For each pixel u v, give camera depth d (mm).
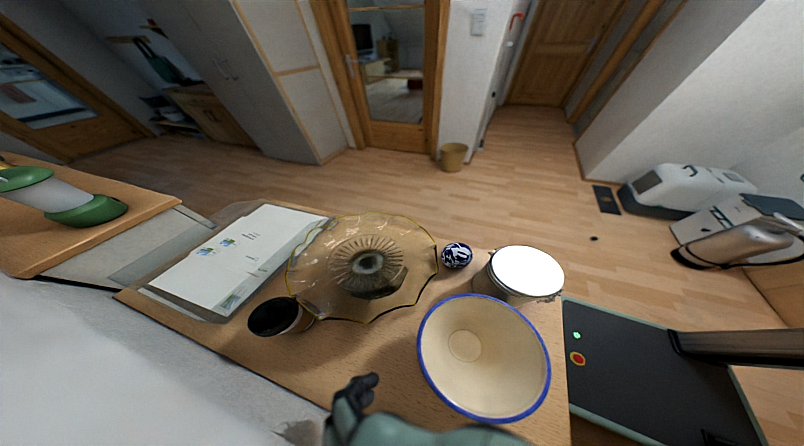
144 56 2313
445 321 295
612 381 695
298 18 1527
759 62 1076
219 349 344
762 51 1045
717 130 1356
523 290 276
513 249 326
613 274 1237
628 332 802
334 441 135
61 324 69
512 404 211
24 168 348
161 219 485
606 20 2655
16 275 340
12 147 2169
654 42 1645
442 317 288
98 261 420
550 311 376
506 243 1431
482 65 1458
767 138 1312
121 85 2640
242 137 2502
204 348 347
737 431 605
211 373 276
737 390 671
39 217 445
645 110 1455
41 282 369
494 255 319
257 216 579
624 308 1091
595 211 1648
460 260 389
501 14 1222
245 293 410
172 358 277
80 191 399
